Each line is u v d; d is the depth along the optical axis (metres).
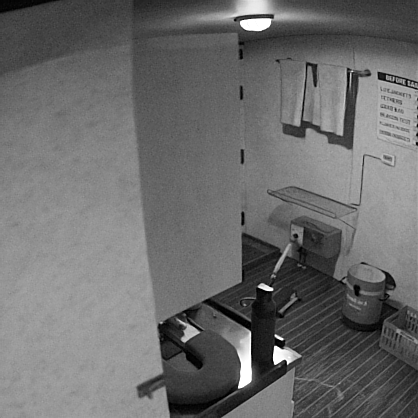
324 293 3.418
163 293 1.009
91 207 0.649
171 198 0.905
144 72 0.716
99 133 0.594
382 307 3.273
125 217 0.695
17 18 0.440
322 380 2.703
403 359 2.807
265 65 3.044
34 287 0.649
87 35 0.567
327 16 1.475
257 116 3.380
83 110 0.558
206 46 0.763
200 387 1.363
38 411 0.756
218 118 0.881
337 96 2.577
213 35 0.756
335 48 2.530
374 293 2.870
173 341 1.592
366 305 2.927
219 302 1.740
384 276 2.905
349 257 3.386
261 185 3.717
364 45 2.348
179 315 1.672
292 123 2.934
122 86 0.574
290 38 2.731
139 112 0.758
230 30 2.272
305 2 1.073
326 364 2.811
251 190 3.829
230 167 0.968
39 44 0.516
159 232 0.926
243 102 3.385
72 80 0.519
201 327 1.609
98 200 0.651
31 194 0.576
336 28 2.054
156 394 0.929
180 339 1.574
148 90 0.744
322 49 2.610
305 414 2.500
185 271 1.024
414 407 2.506
